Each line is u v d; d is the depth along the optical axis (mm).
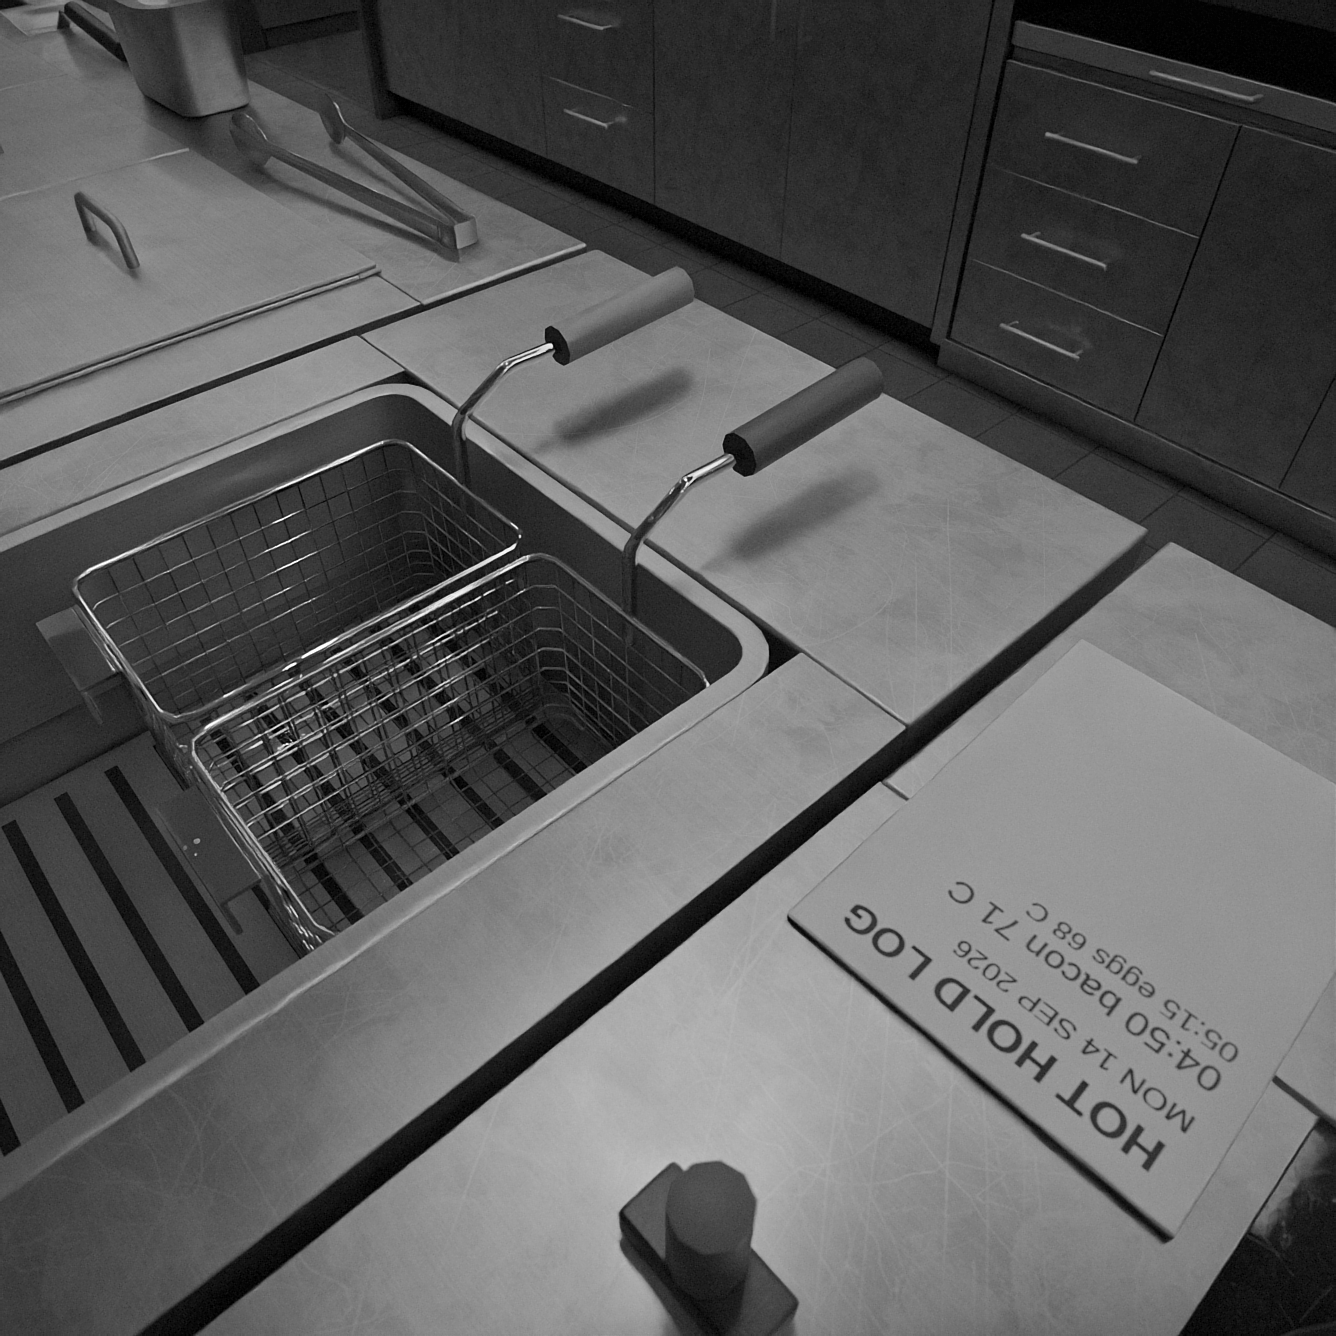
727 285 2698
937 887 360
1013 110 1921
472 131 3437
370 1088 312
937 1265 278
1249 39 1804
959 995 331
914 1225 286
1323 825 379
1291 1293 272
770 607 468
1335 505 1827
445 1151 299
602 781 398
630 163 2811
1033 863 367
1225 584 483
